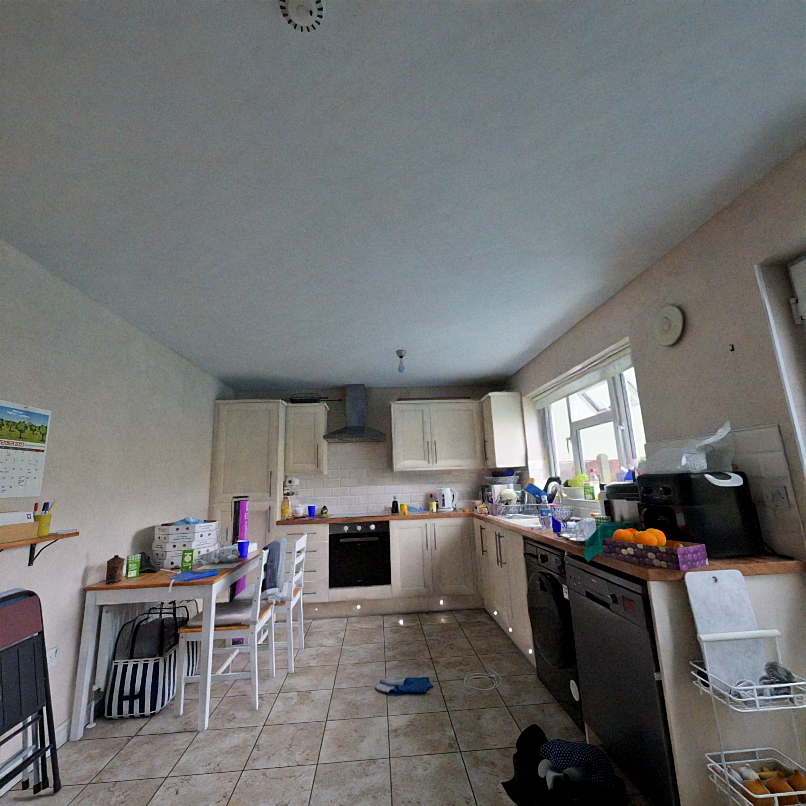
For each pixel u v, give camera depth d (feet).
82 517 7.135
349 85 3.700
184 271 6.754
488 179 4.932
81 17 3.092
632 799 4.984
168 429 10.175
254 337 9.865
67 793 5.442
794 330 5.017
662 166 4.829
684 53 3.529
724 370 5.686
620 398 9.133
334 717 6.973
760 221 5.109
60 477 6.660
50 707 5.661
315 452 13.836
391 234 5.957
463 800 5.069
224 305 8.070
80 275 6.755
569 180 5.001
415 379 14.568
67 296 6.909
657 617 4.490
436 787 5.300
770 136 4.451
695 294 6.164
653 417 7.160
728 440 5.617
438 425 14.324
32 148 4.244
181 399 10.898
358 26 3.224
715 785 4.180
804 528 4.671
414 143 4.364
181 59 3.421
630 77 3.725
